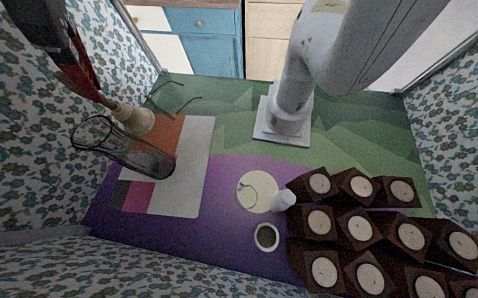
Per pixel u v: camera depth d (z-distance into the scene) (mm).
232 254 330
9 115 243
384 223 251
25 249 249
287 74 280
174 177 402
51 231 304
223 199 377
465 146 308
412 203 247
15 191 262
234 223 354
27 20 125
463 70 330
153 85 543
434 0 95
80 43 203
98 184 402
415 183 367
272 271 315
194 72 1323
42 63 270
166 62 1252
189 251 337
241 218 358
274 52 1101
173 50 1136
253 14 909
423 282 207
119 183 404
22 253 236
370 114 449
